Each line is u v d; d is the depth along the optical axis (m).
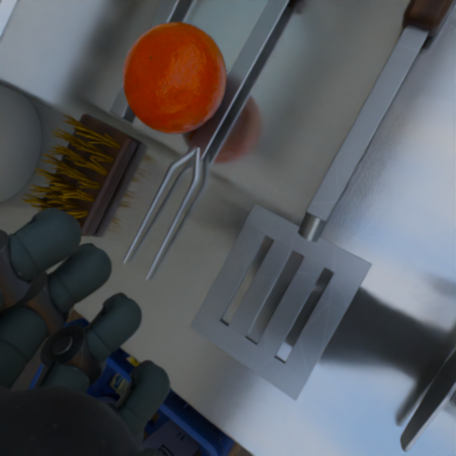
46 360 0.124
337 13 0.255
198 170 0.269
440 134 0.226
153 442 0.570
